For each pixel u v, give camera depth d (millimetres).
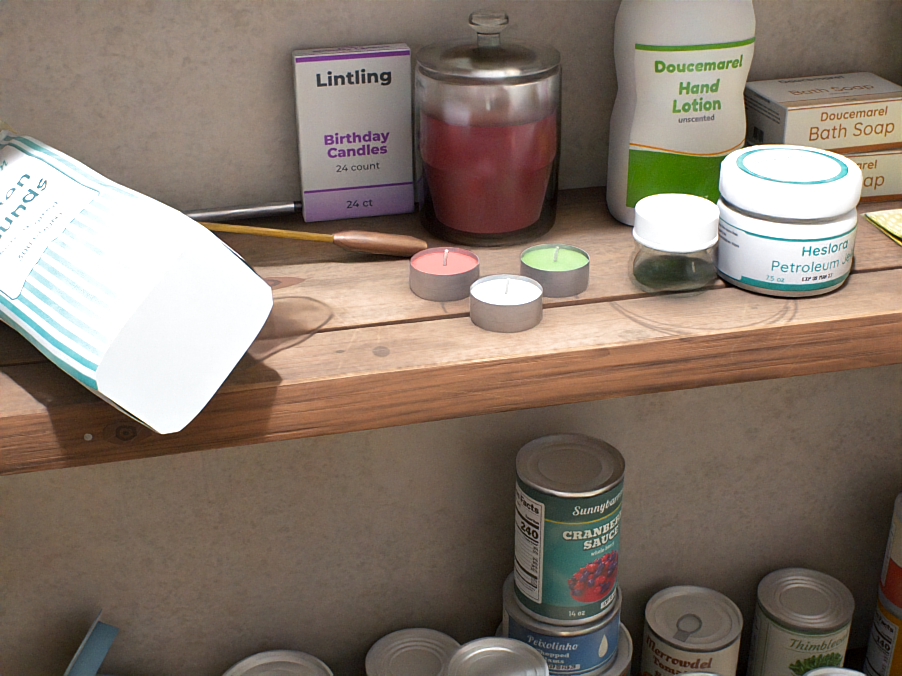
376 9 741
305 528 898
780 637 957
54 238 548
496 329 634
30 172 600
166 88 734
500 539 942
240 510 879
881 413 971
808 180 647
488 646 832
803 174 655
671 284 685
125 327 507
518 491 849
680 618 954
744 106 739
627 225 762
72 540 859
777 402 943
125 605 893
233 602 913
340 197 768
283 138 764
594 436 919
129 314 507
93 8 704
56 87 719
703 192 746
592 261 714
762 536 1001
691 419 932
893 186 791
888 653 991
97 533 861
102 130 737
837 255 658
